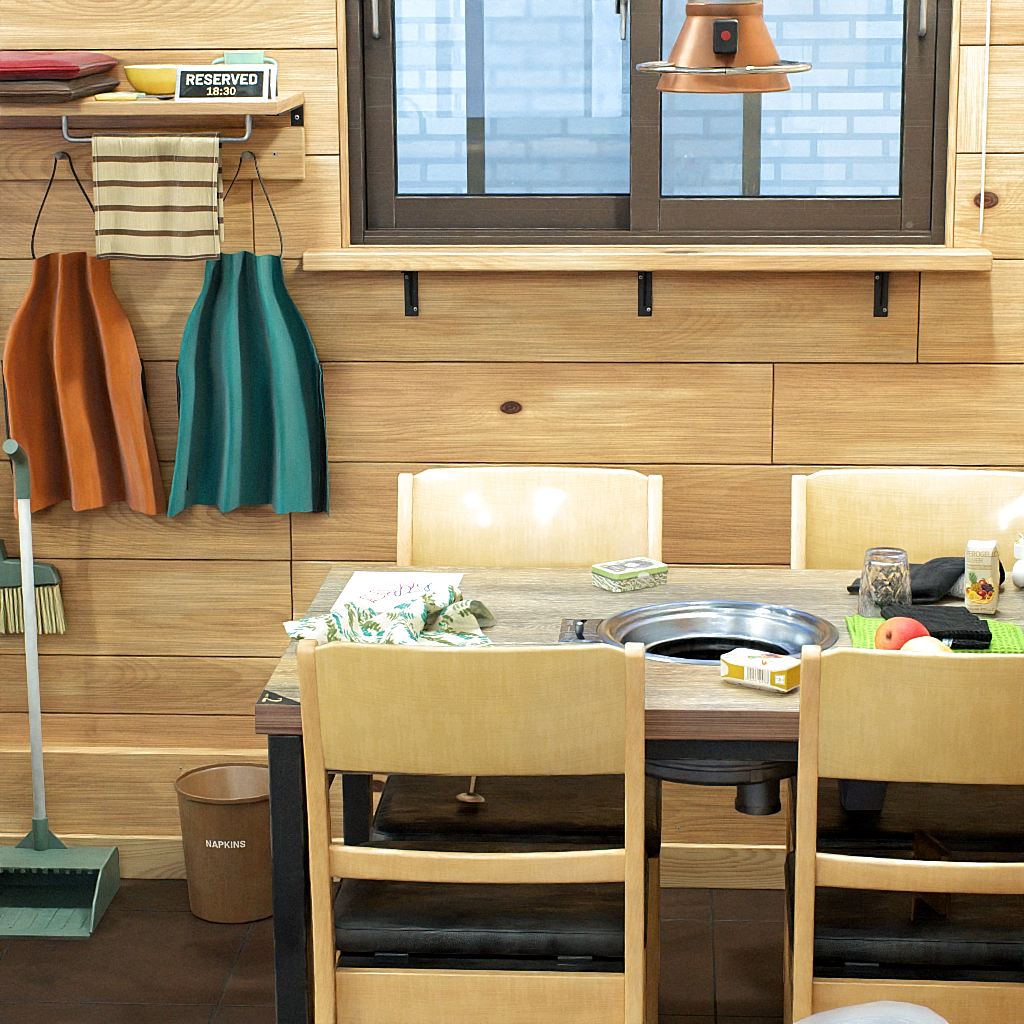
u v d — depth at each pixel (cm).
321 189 435.5
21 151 435.5
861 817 366.7
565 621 358.4
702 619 366.4
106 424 445.6
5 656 458.1
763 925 436.9
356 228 438.7
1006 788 379.0
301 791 323.6
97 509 450.8
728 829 452.6
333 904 321.7
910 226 433.0
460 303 438.3
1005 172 427.1
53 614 450.6
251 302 436.2
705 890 453.2
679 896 450.5
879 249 429.3
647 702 320.5
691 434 440.6
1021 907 332.4
